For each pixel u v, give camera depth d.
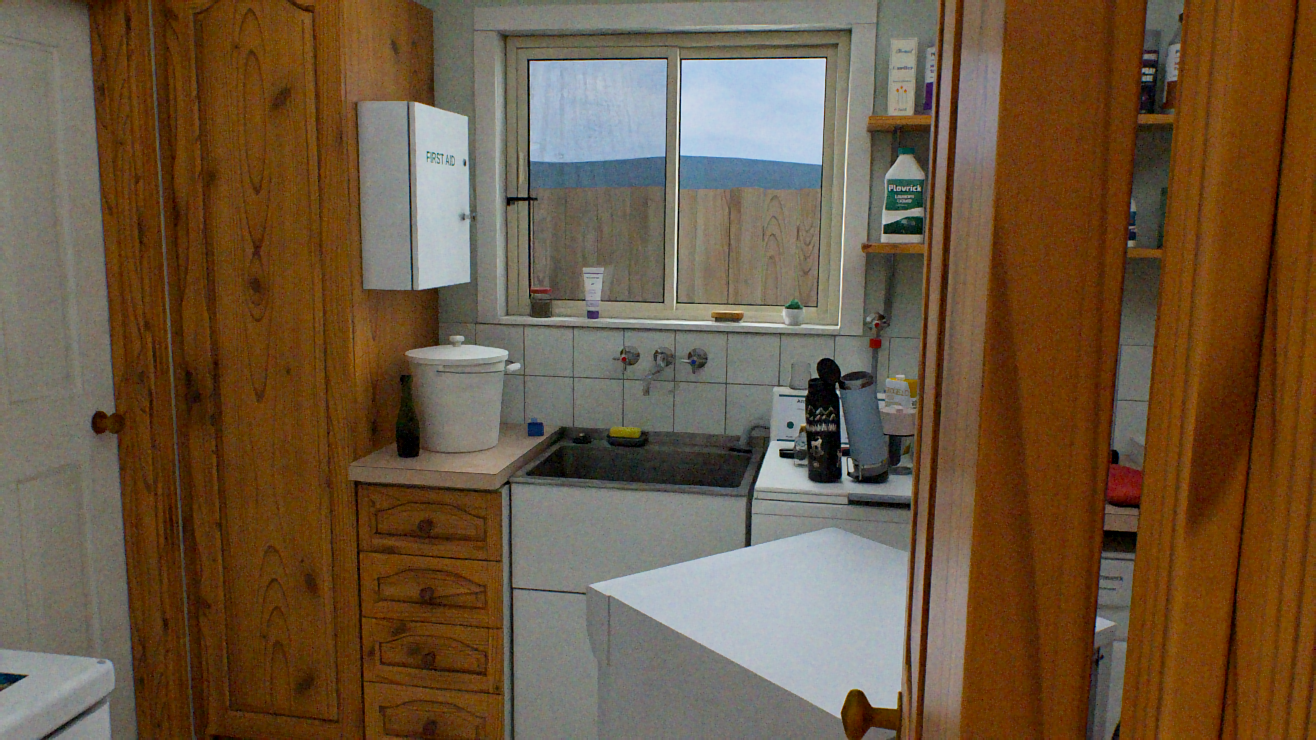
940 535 0.525
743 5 2.761
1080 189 0.276
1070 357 0.283
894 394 2.560
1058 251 0.280
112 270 2.490
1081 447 0.286
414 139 2.478
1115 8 0.268
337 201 2.463
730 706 1.496
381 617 2.609
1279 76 0.195
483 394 2.661
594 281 2.980
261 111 2.463
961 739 0.307
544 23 2.863
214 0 2.447
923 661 0.659
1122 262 0.277
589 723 2.607
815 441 2.274
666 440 2.975
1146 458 0.236
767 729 1.432
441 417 2.643
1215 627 0.212
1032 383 0.287
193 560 2.706
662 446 2.933
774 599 1.726
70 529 2.421
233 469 2.621
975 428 0.304
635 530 2.509
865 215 2.786
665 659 1.620
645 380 2.707
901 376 2.557
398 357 2.789
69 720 1.443
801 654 1.507
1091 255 0.278
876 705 1.351
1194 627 0.212
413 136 2.477
